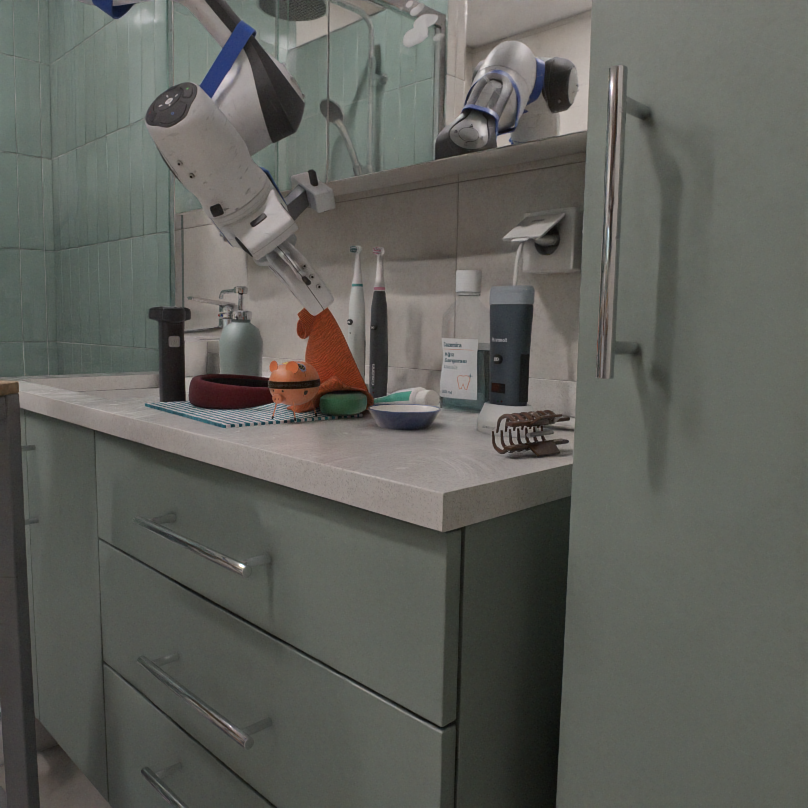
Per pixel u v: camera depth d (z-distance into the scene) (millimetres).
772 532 442
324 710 669
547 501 627
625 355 505
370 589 610
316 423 880
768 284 434
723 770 472
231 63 834
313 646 675
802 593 431
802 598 431
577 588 545
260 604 736
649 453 497
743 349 447
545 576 643
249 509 738
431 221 1164
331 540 644
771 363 436
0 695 945
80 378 1515
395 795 605
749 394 446
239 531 755
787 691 441
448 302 1150
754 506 448
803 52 411
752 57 431
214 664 814
